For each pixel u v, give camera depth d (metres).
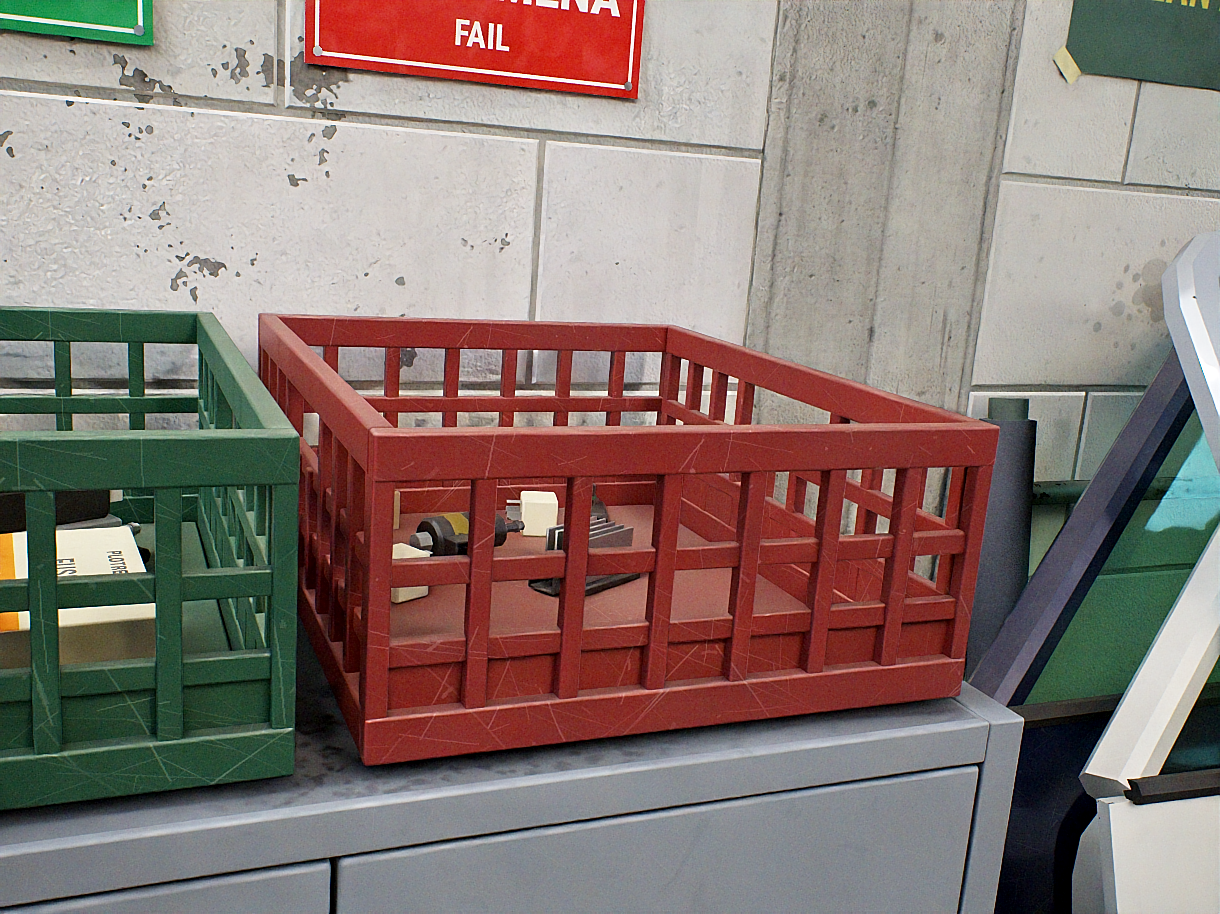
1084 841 0.915
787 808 0.614
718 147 1.008
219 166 0.862
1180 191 1.214
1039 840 0.921
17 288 0.831
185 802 0.513
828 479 0.602
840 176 1.058
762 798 0.608
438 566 0.534
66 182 0.827
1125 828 0.823
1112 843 0.818
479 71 0.911
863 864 0.644
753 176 1.025
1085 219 1.173
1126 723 0.864
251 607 0.568
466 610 0.547
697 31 0.975
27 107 0.808
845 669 0.634
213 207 0.867
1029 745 0.919
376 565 0.520
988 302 1.152
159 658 0.494
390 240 0.920
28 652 0.505
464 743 0.556
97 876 0.485
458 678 0.556
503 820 0.551
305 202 0.890
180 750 0.505
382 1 0.873
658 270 1.012
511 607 0.741
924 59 1.062
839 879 0.640
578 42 0.935
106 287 0.852
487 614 0.546
